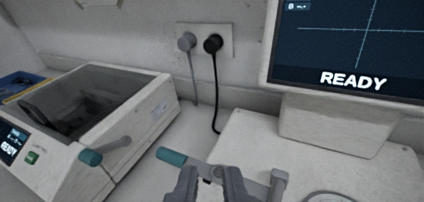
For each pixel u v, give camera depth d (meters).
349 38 0.196
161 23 0.482
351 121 0.251
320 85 0.219
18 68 0.906
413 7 0.169
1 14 0.824
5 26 0.841
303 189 0.255
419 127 0.332
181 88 0.568
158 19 0.479
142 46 0.565
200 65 0.504
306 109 0.271
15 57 0.889
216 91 0.499
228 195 0.091
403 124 0.341
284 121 0.302
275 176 0.245
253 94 0.457
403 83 0.185
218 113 0.521
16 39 0.881
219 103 0.530
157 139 0.468
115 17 0.546
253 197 0.088
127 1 0.491
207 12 0.407
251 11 0.365
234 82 0.485
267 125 0.357
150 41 0.538
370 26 0.186
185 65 0.529
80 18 0.624
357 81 0.202
